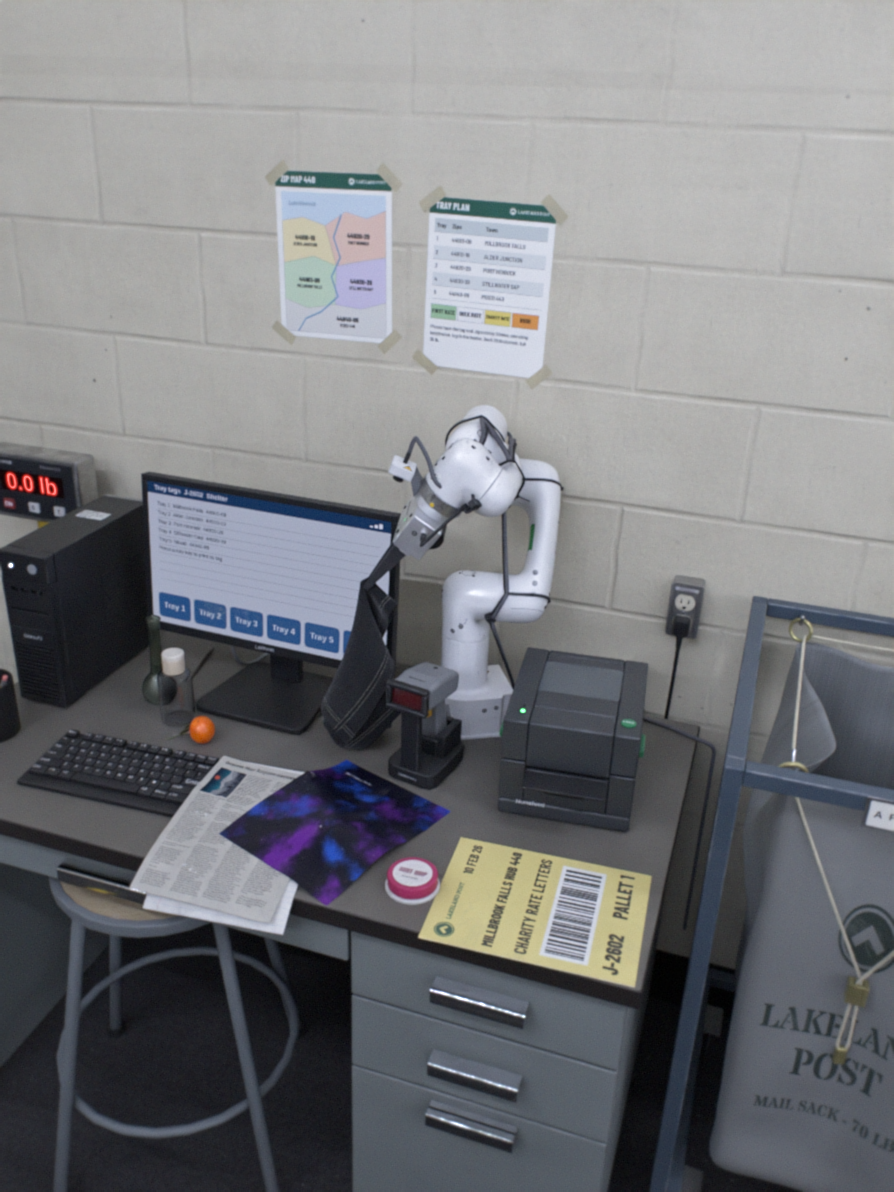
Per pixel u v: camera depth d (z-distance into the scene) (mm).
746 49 1501
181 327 1976
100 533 1833
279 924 1398
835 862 1386
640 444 1779
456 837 1542
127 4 1766
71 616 1793
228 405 2010
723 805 1331
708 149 1568
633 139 1596
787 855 1388
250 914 1404
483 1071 1442
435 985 1399
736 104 1533
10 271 2049
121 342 2031
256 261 1874
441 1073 1449
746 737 1370
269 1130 1922
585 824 1569
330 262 1829
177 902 1436
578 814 1564
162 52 1779
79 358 2077
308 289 1862
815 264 1583
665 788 1672
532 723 1518
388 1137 1581
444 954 1364
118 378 2066
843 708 1750
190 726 1728
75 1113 1941
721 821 1341
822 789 1277
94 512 1893
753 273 1616
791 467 1713
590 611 1934
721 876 1374
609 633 1939
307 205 1802
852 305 1588
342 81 1701
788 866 1394
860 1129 1525
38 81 1873
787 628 1824
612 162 1618
